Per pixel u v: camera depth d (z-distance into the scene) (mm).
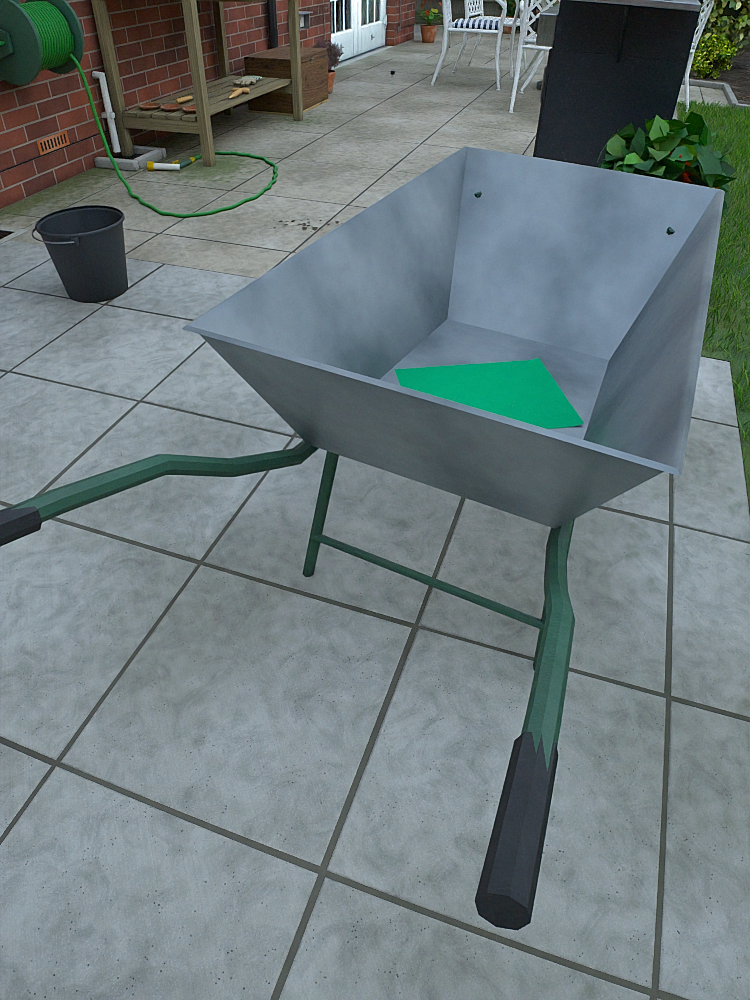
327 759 1017
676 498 1485
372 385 768
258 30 4472
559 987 793
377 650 1170
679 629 1212
